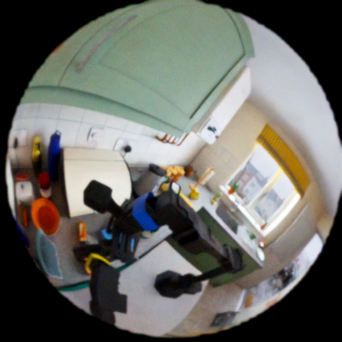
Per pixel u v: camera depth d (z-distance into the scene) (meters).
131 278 0.353
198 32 0.160
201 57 0.271
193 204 1.130
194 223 0.172
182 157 1.589
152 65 0.223
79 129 0.444
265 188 1.471
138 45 0.146
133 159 0.952
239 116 1.523
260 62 0.455
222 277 1.061
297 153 1.015
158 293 0.332
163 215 0.165
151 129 0.852
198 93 0.426
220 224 1.123
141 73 0.227
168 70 0.264
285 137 1.133
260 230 1.344
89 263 0.128
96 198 0.152
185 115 0.476
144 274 0.414
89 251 0.186
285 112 0.770
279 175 1.341
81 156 0.429
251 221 1.412
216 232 1.173
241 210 1.511
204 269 1.217
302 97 0.314
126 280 0.327
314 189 0.745
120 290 0.254
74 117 0.376
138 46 0.149
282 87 0.497
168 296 0.327
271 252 1.040
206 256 1.221
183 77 0.317
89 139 0.528
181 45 0.199
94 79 0.152
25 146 0.155
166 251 0.630
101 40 0.063
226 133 1.650
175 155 1.414
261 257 0.933
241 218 1.521
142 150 0.954
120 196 0.566
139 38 0.127
